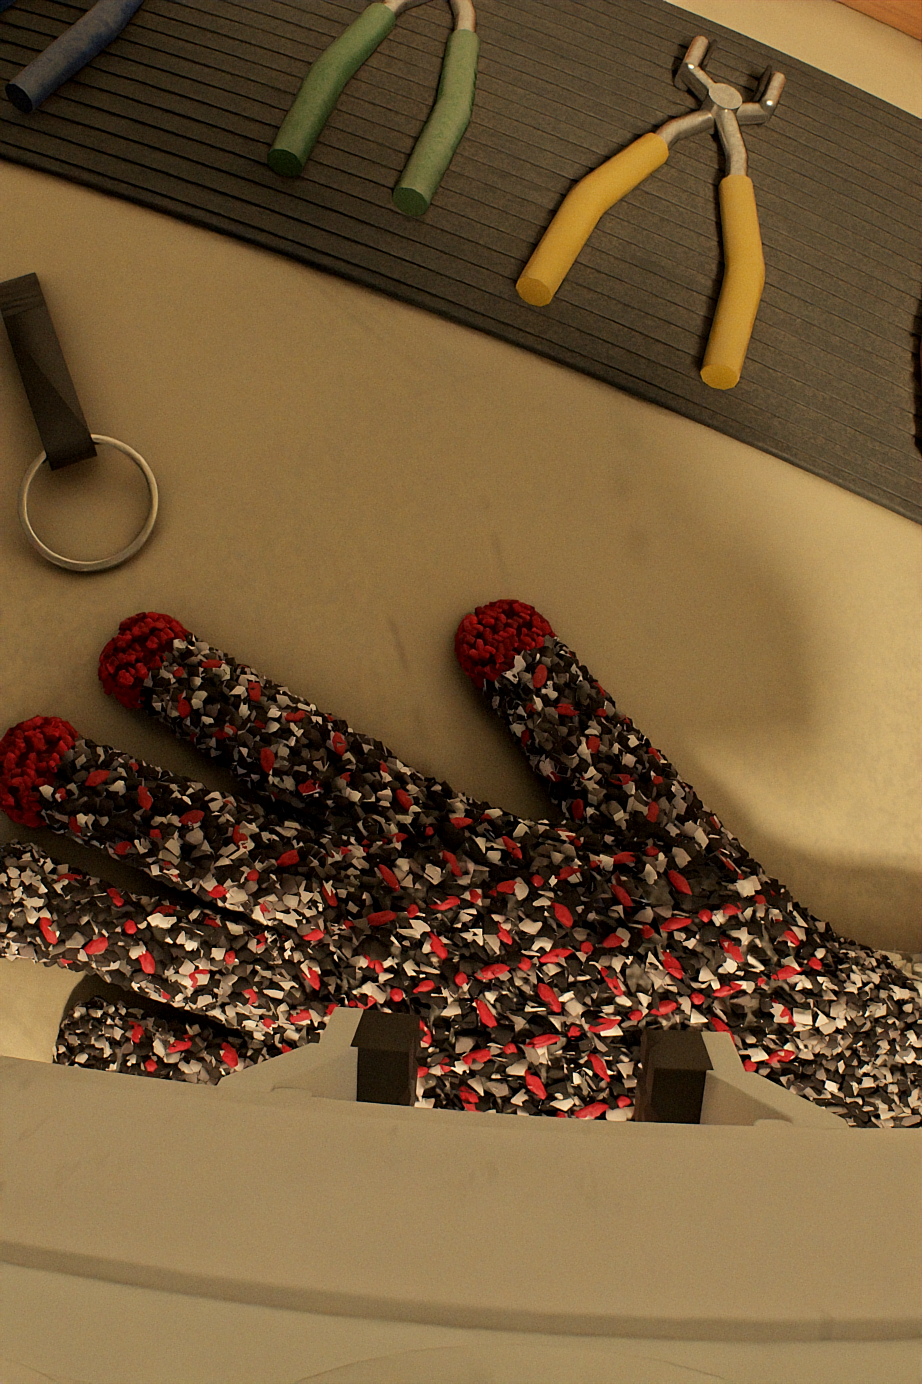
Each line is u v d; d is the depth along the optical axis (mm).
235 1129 114
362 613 255
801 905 251
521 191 301
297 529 259
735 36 344
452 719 251
